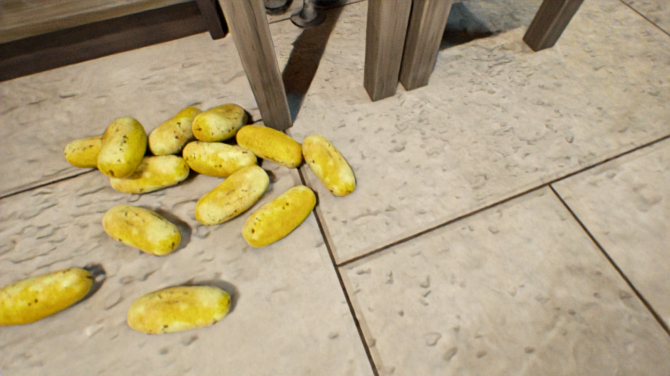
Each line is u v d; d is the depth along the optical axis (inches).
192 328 12.73
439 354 12.90
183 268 14.75
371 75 18.12
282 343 13.17
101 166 13.82
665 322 13.47
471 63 21.17
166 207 16.29
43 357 13.04
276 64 14.60
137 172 15.41
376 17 14.98
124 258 15.01
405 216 15.88
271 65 14.55
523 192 16.64
